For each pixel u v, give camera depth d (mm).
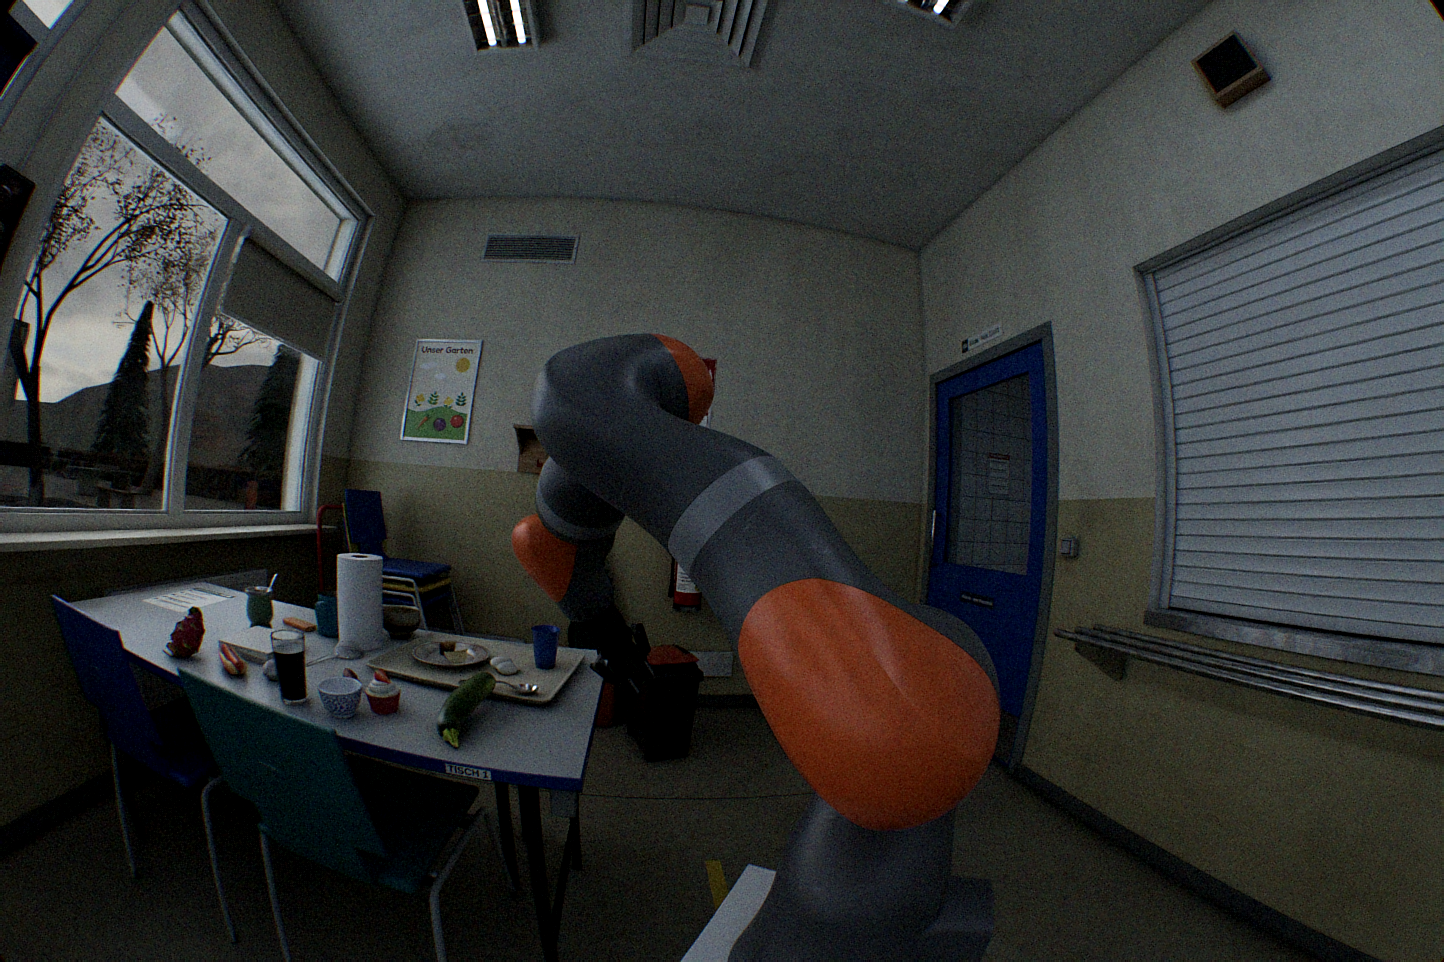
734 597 372
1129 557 1386
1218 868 638
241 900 518
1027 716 1773
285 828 483
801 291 2896
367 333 2439
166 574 1007
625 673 842
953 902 318
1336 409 606
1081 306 1639
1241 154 701
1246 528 952
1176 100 875
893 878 308
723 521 392
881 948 278
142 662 473
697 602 2581
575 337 2673
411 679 852
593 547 806
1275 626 778
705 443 423
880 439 2936
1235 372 990
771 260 2875
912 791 248
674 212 2791
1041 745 1648
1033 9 966
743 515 389
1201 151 861
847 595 325
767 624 339
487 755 642
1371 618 441
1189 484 1203
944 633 318
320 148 1481
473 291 2582
